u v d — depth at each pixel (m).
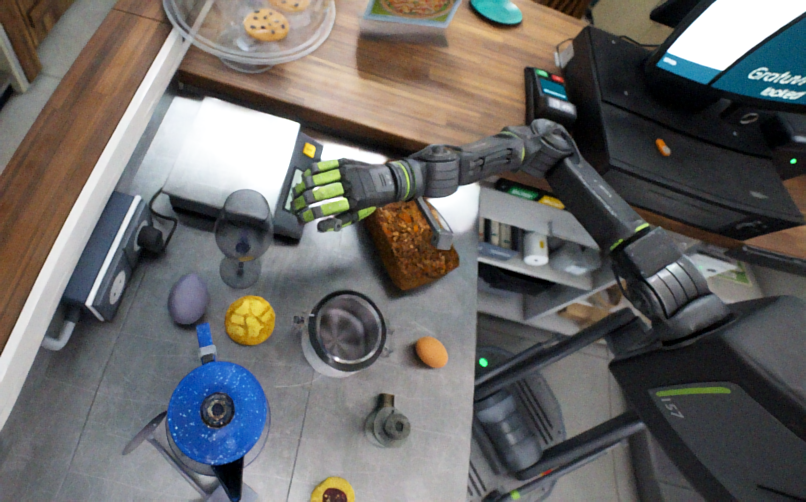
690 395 0.670
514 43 1.136
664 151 0.906
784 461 0.618
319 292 0.777
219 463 0.473
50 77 1.908
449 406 0.734
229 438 0.474
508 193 1.002
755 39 0.792
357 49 1.003
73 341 0.660
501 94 1.035
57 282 0.572
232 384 0.499
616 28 2.575
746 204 0.900
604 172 0.885
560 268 1.372
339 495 0.624
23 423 0.595
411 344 0.769
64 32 2.036
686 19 0.783
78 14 2.103
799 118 1.012
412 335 0.777
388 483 0.662
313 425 0.679
